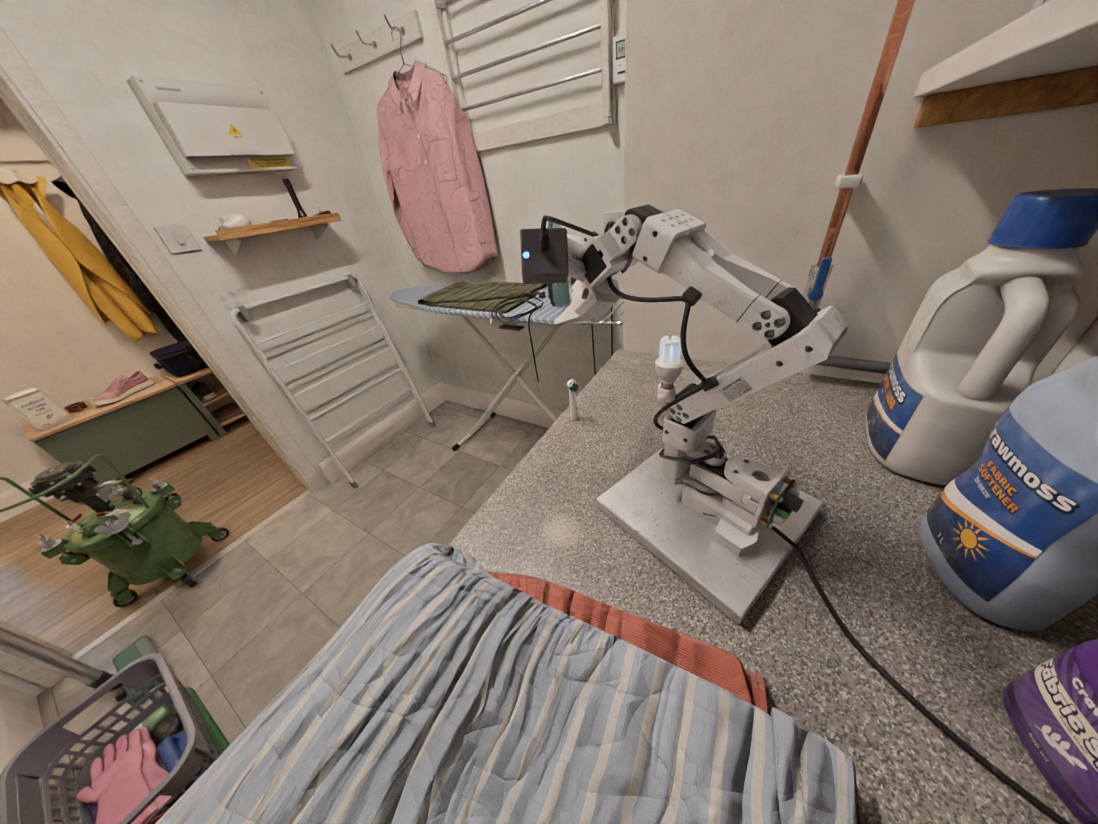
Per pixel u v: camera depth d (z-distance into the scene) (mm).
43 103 929
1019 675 250
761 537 344
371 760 197
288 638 1189
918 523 355
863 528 357
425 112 1293
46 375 1917
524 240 294
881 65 376
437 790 198
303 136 1445
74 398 2013
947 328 356
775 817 184
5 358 1800
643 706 219
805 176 480
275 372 1457
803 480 417
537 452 515
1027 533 243
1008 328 300
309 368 1643
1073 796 195
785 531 346
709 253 268
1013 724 227
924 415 363
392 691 210
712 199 547
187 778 807
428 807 195
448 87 1208
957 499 299
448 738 206
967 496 290
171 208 1171
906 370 389
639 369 692
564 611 288
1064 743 199
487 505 440
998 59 234
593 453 500
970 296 336
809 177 478
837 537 352
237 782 195
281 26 1319
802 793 190
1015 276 309
